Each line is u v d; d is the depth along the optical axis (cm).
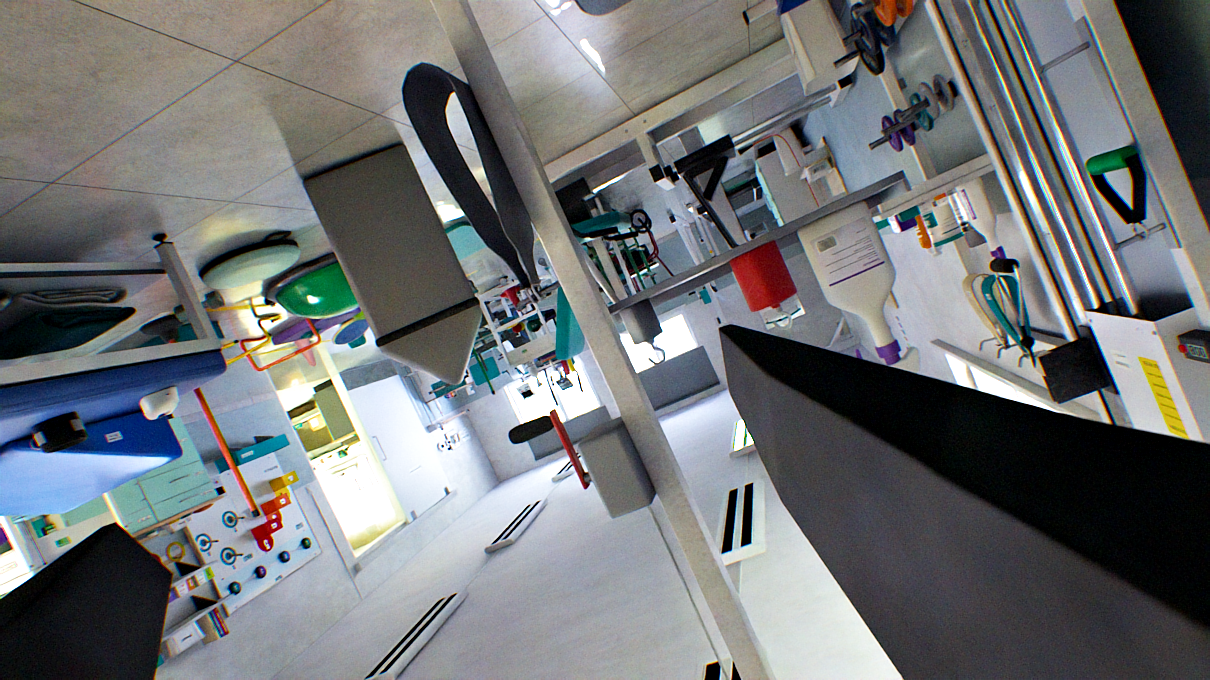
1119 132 117.4
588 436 100.9
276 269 301.4
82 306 207.1
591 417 1105.6
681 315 1062.1
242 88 167.5
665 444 100.4
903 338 535.2
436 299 240.9
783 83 415.7
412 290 239.5
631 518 607.0
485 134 98.6
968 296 240.1
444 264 241.9
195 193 210.9
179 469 555.4
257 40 152.1
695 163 343.1
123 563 7.4
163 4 129.2
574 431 1114.7
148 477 528.4
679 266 1046.3
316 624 687.6
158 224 220.5
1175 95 118.0
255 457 664.4
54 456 198.8
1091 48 105.3
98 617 6.9
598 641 395.7
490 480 1131.2
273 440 694.6
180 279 227.7
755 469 584.8
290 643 650.7
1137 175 101.6
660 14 235.4
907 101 265.4
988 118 159.6
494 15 186.9
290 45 159.2
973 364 324.0
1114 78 104.0
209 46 146.8
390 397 955.2
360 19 161.5
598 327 98.7
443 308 241.2
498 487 1112.2
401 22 170.3
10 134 145.9
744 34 295.1
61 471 210.4
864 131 358.7
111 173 178.5
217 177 207.1
